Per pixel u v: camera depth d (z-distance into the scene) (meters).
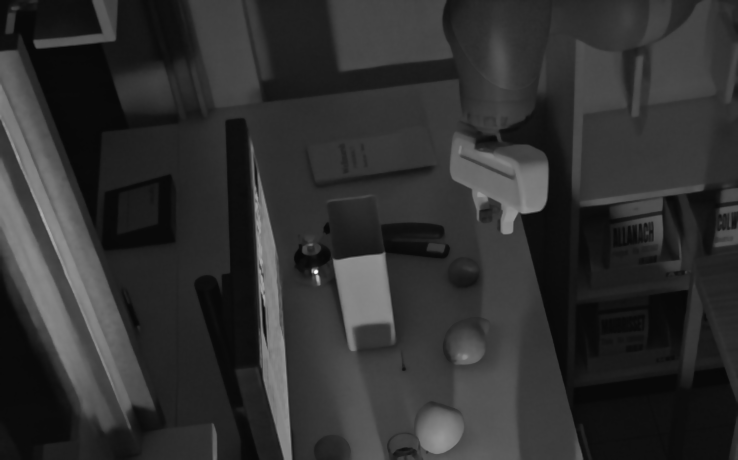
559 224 2.984
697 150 2.860
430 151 2.579
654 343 3.305
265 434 1.653
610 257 3.001
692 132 2.903
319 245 2.340
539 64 1.613
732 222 2.977
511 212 1.696
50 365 3.551
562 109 2.724
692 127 2.914
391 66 2.825
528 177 1.623
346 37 2.757
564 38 2.587
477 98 1.620
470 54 1.590
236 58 2.651
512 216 1.705
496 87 1.603
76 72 4.472
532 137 3.023
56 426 3.401
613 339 3.229
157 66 2.644
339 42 2.764
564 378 3.256
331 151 2.597
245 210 1.747
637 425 3.288
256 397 1.596
